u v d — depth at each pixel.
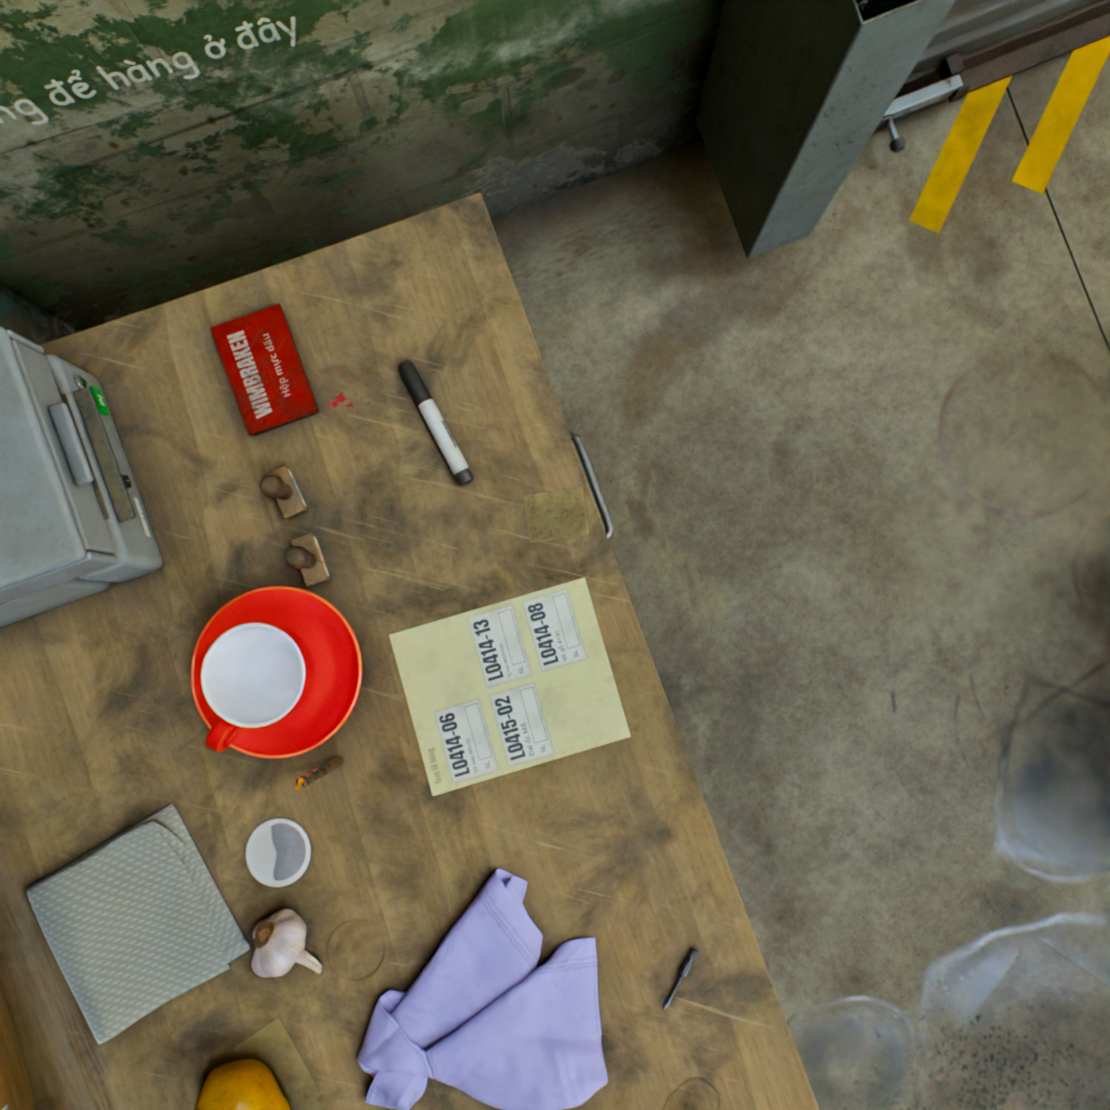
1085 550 1.754
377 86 1.293
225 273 1.635
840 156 1.384
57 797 0.915
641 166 1.800
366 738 0.918
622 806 0.914
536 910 0.908
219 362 0.942
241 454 0.936
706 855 0.912
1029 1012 1.702
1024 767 1.729
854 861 1.717
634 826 0.913
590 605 0.926
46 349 0.943
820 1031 1.698
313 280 0.948
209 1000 0.903
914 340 1.779
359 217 1.611
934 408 1.771
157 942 0.901
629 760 0.917
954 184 1.797
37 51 1.046
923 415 1.770
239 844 0.912
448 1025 0.888
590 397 1.772
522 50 1.332
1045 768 1.728
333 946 0.906
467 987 0.887
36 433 0.774
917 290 1.785
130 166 1.276
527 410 0.939
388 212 1.629
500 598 0.927
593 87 1.487
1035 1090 1.693
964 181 1.798
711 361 1.776
